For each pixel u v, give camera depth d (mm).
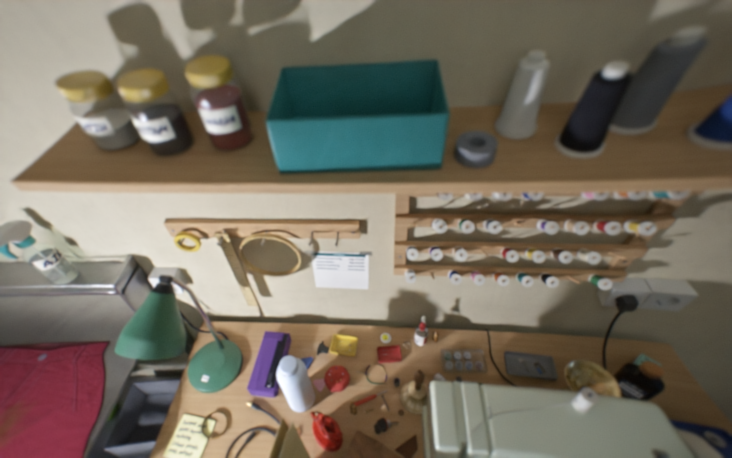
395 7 581
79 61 686
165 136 608
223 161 623
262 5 593
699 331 1121
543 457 701
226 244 951
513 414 743
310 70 626
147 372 1665
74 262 1105
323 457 978
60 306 1211
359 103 663
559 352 1113
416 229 919
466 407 755
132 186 604
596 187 541
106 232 1011
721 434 997
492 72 639
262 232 941
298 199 876
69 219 984
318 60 645
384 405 1047
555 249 883
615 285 973
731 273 948
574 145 564
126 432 1501
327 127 528
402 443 986
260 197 881
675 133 587
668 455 693
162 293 858
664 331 1141
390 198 853
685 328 1119
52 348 1120
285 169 584
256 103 710
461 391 778
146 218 961
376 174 578
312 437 1008
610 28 591
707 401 1039
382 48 624
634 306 970
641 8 576
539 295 1072
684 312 1068
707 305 1038
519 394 766
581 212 844
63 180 614
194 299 984
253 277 1114
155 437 1514
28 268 1103
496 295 1088
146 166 626
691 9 582
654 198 806
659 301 1004
